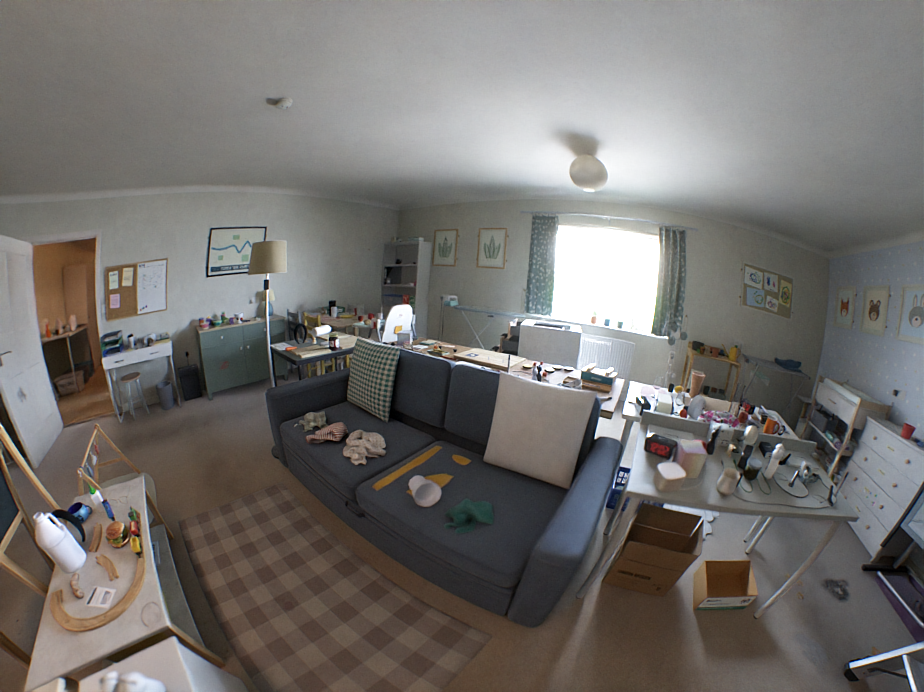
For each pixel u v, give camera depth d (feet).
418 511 3.491
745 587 1.981
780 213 4.759
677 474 2.452
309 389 5.776
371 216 14.692
